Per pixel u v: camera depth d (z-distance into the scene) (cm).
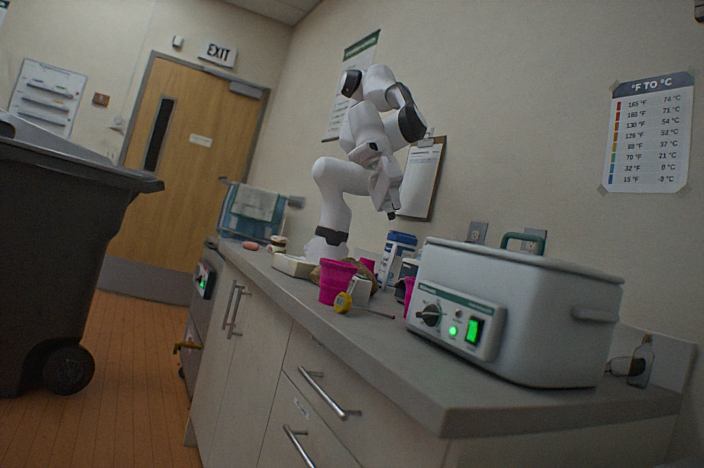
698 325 70.2
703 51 81.0
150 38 387.9
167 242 394.1
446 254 79.8
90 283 183.5
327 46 323.6
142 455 155.0
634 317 83.0
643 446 63.1
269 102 430.3
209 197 408.5
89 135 369.2
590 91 108.9
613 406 58.4
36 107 350.4
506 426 49.4
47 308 168.5
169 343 293.7
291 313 92.9
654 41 93.1
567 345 59.3
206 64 407.4
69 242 172.6
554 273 59.5
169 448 166.1
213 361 158.0
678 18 87.8
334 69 296.6
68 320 175.9
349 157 110.7
